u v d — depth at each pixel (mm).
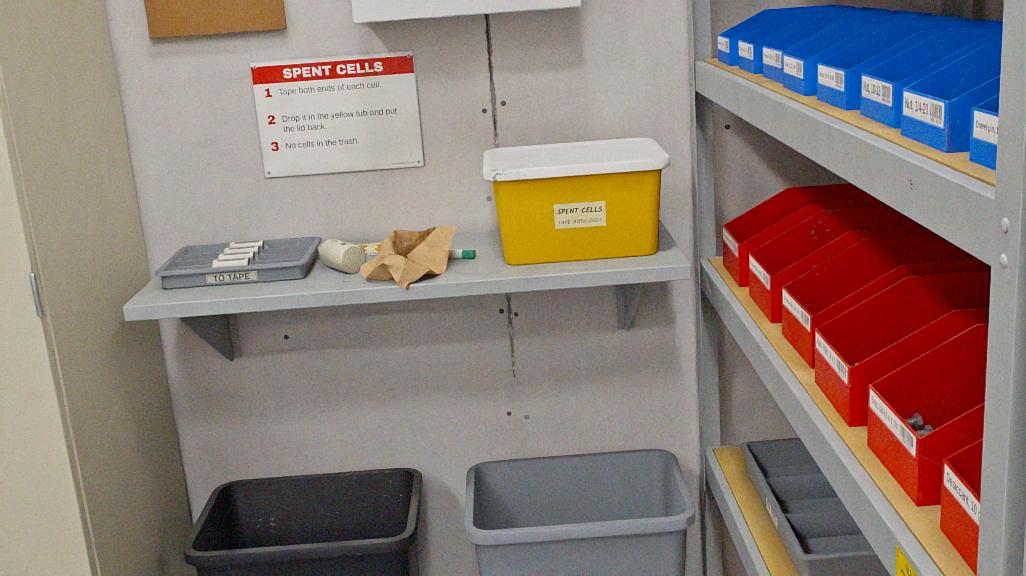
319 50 1903
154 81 1910
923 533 996
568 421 2101
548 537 1799
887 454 1115
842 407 1245
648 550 1827
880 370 1207
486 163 1757
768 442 1937
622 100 1939
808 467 1938
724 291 1755
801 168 1980
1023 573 734
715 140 1962
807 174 1983
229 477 2115
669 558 1834
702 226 1950
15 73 1492
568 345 2060
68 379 1592
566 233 1735
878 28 1284
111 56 1868
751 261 1681
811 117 1171
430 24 1896
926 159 892
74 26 1714
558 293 2032
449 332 2047
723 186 1985
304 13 1886
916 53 1118
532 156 1809
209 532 1928
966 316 1192
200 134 1937
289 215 1980
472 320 2042
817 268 1509
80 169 1695
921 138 951
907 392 1160
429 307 2033
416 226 1991
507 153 1856
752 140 1964
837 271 1511
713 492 1975
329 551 1796
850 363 1351
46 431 1567
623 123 1950
